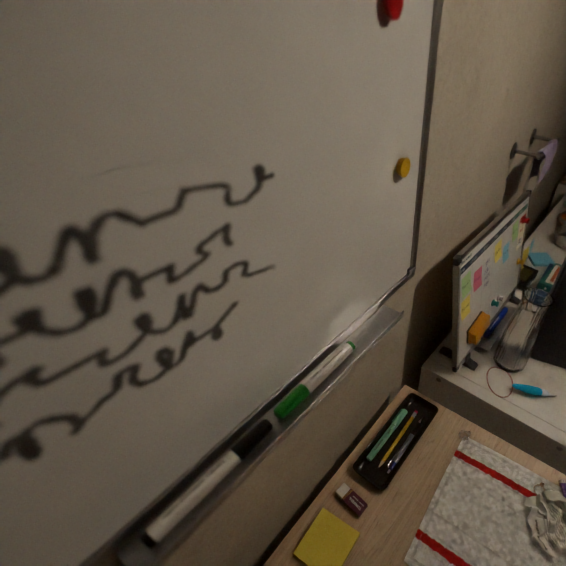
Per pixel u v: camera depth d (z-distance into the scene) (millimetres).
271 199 277
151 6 171
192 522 296
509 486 613
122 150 183
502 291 911
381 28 302
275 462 482
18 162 155
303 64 252
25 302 176
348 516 571
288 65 242
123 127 179
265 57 226
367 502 588
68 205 174
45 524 232
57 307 187
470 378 792
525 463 650
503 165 840
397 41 326
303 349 405
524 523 569
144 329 231
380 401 775
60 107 159
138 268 213
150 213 206
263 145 251
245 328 311
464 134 571
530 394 764
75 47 156
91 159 174
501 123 704
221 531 437
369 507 582
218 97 212
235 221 257
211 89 207
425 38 361
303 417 383
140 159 191
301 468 564
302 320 380
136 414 253
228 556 478
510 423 735
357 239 407
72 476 233
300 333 387
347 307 453
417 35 348
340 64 280
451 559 528
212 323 277
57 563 252
